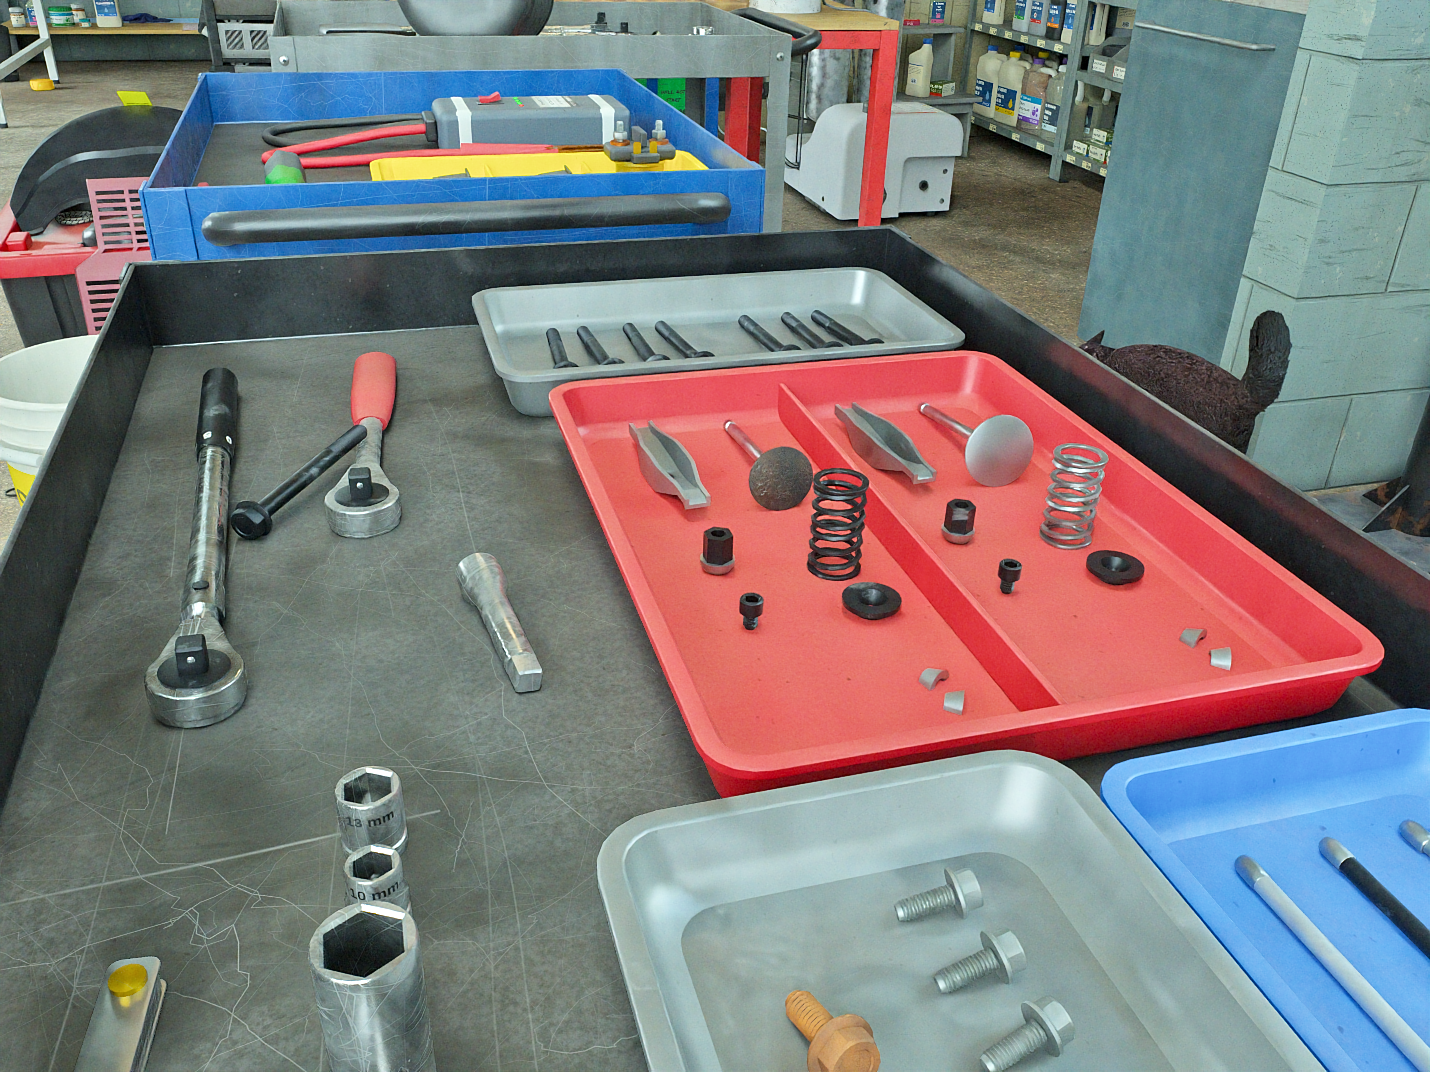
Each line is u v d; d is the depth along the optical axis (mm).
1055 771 340
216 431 570
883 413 646
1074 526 536
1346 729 381
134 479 560
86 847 353
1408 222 2148
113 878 343
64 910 332
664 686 431
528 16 1595
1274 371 1980
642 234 929
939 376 656
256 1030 300
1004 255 3834
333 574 491
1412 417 2382
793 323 749
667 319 762
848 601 467
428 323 748
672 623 461
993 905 321
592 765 392
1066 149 4766
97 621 456
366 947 261
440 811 371
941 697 424
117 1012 293
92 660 434
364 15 1885
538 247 745
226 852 353
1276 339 1965
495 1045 298
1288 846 364
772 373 628
